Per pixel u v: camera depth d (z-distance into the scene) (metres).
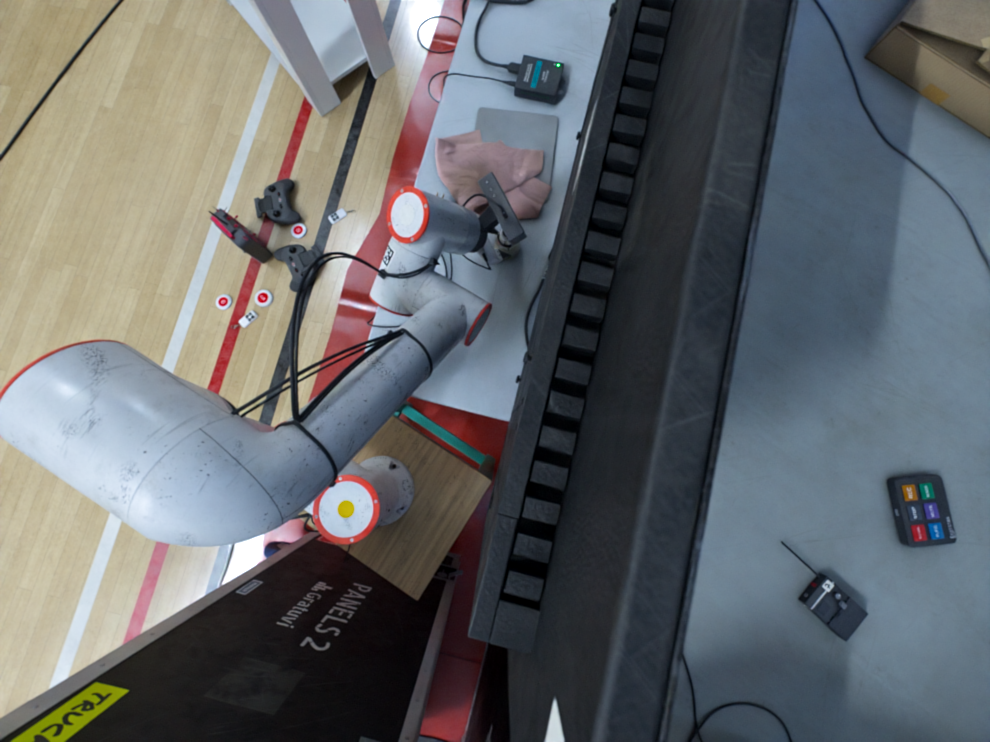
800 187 0.878
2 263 1.648
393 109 1.727
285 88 1.745
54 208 1.679
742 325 0.838
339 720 0.625
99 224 1.668
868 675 0.748
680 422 0.163
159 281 1.633
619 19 0.360
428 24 1.782
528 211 0.859
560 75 0.893
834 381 0.821
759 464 0.800
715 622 0.762
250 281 1.629
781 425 0.810
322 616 0.886
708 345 0.167
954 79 0.852
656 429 0.165
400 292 0.635
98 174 1.698
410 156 1.697
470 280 0.856
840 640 0.756
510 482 0.307
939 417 0.810
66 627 1.460
